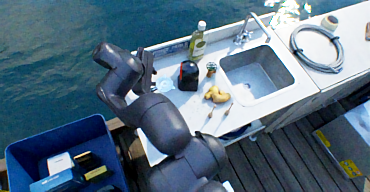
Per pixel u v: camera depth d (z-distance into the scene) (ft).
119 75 2.376
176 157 1.765
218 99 3.455
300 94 3.804
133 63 2.400
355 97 7.200
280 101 3.690
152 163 2.993
